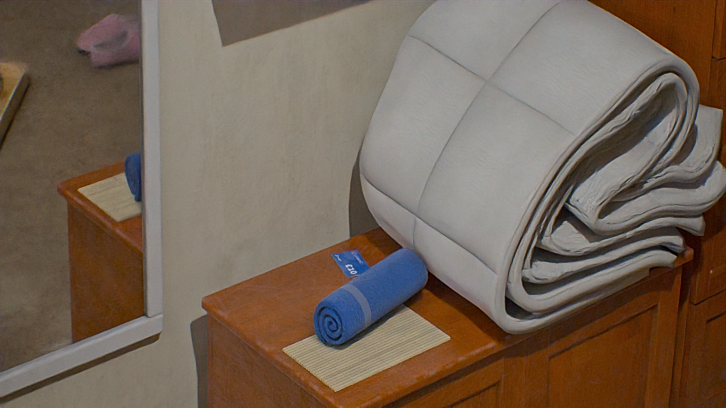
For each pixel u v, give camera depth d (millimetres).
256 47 3586
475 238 3478
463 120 3575
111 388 3603
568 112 3468
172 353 3678
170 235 3586
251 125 3636
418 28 3716
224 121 3589
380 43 3792
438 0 3751
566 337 3663
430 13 3724
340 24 3707
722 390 4137
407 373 3408
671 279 3830
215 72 3540
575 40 3570
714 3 3748
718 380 4127
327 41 3698
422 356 3457
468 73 3617
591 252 3629
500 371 3563
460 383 3498
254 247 3735
